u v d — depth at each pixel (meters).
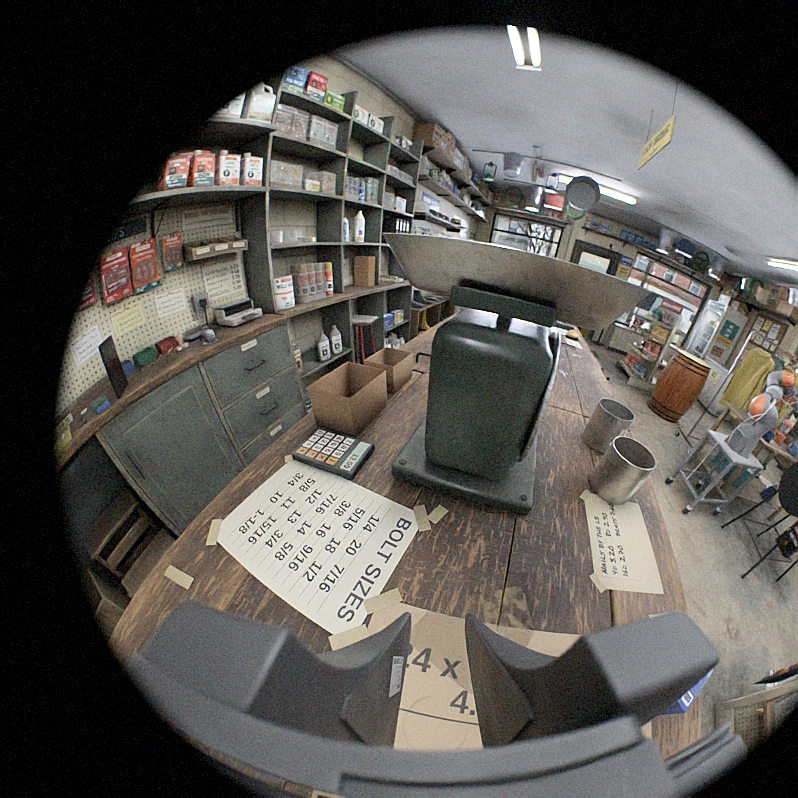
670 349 4.951
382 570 0.299
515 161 2.062
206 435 0.853
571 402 0.749
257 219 0.830
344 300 1.611
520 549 0.357
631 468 0.398
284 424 1.362
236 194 0.628
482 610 0.283
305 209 1.191
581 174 2.410
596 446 0.574
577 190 2.283
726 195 1.301
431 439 0.370
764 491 1.805
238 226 0.823
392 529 0.347
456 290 0.260
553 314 0.253
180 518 0.754
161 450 0.639
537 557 0.351
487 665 0.067
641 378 3.736
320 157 0.974
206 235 0.690
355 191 1.299
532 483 0.424
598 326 0.259
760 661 0.785
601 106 0.924
